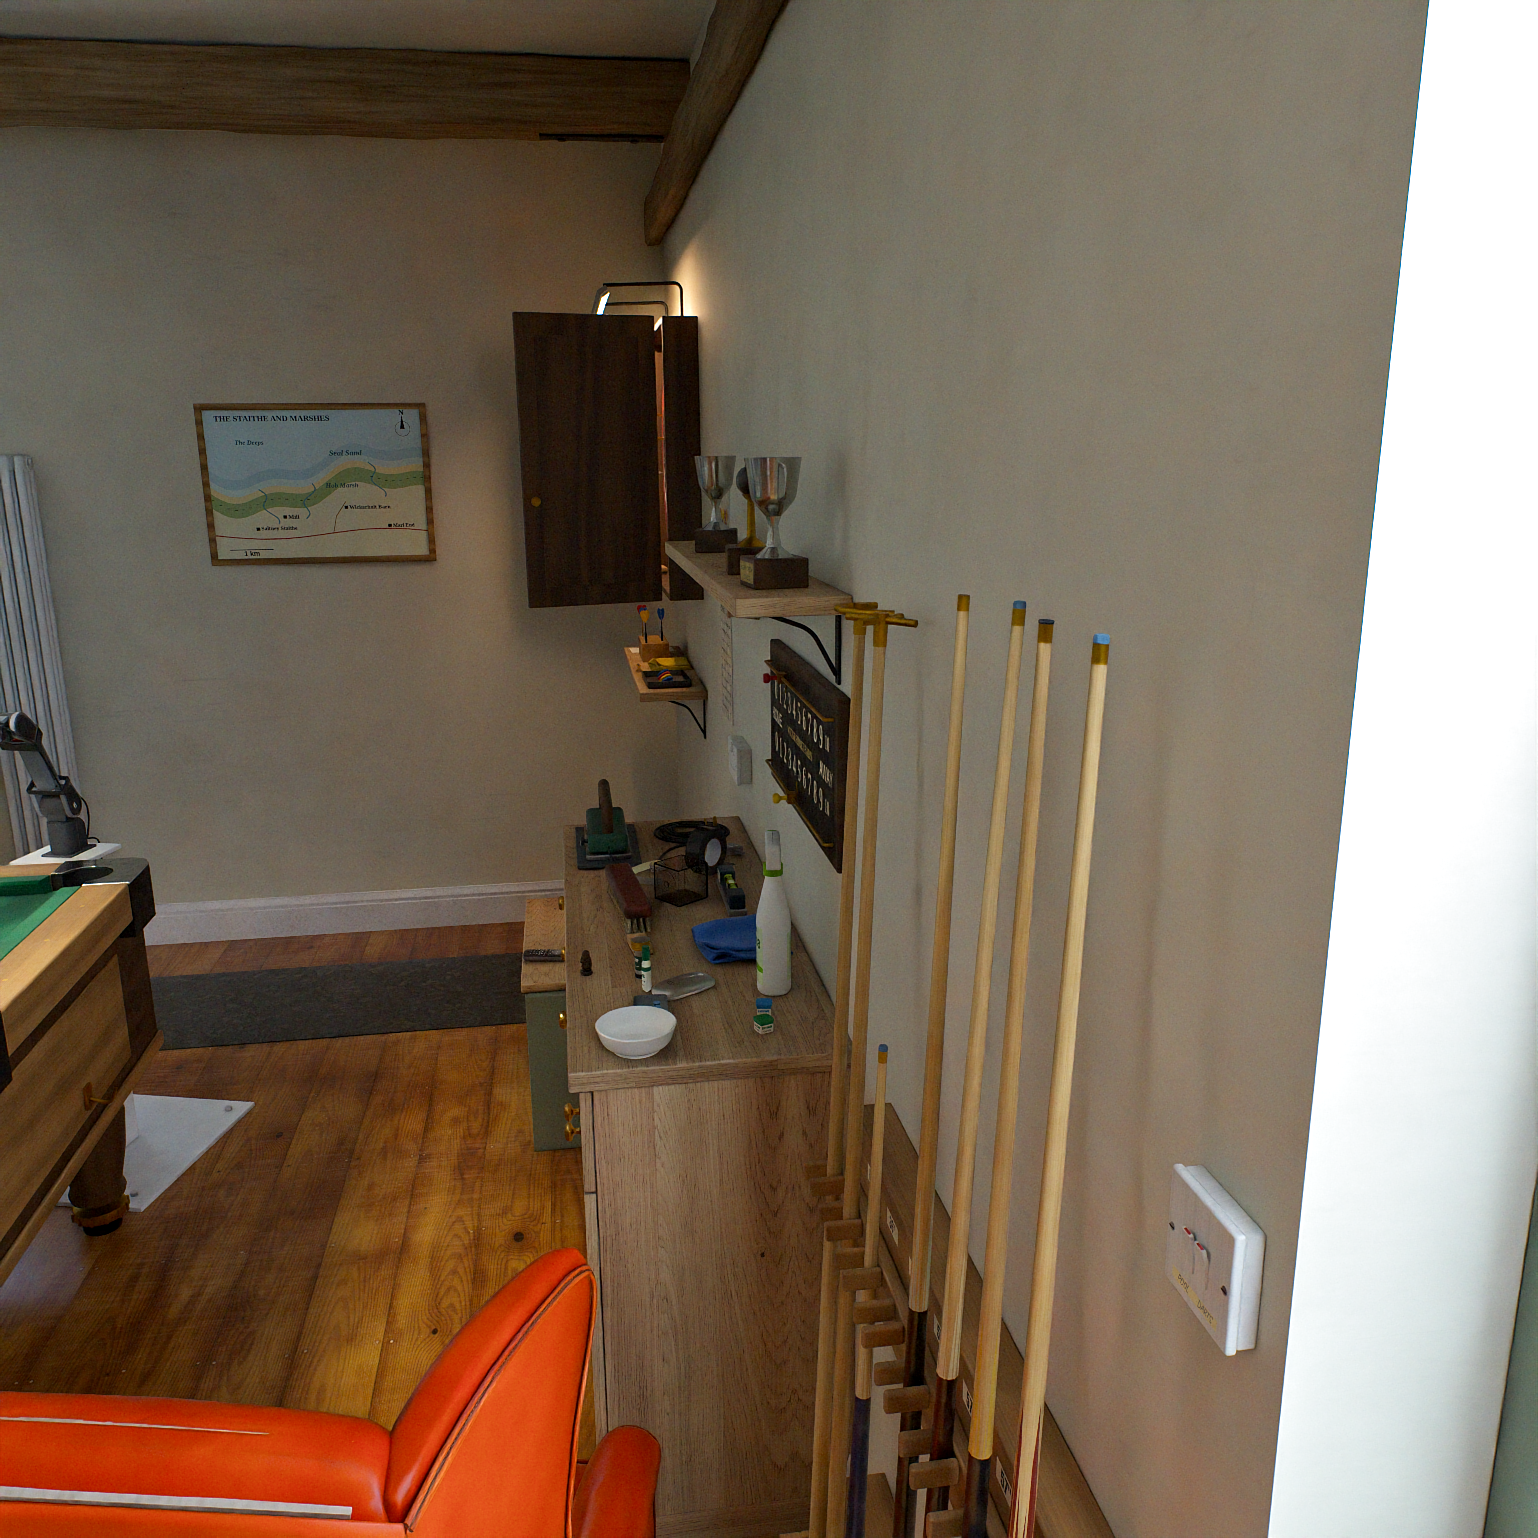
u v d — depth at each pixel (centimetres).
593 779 490.1
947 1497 125.2
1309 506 70.9
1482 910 72.0
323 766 473.3
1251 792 78.3
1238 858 80.2
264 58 329.5
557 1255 111.0
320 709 468.2
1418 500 65.5
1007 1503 114.3
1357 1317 77.6
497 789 485.3
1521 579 67.4
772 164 229.9
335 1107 357.4
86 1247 295.7
